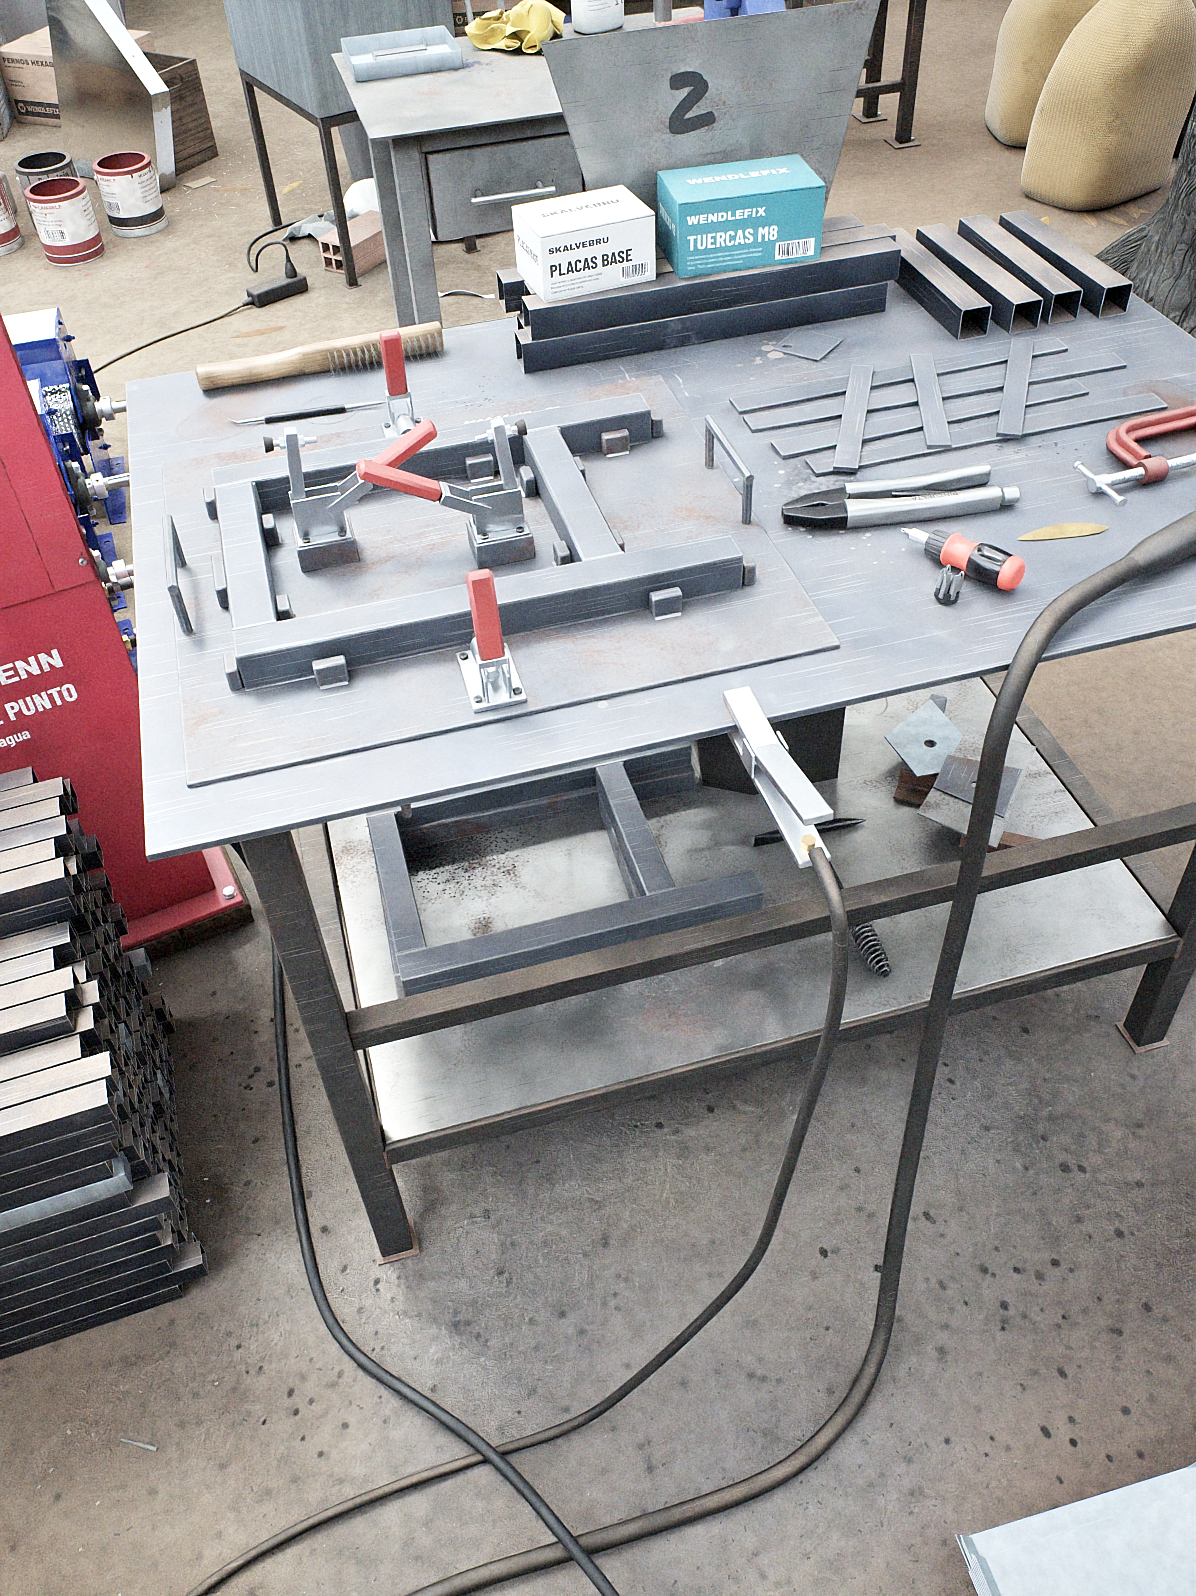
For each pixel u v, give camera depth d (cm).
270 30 338.7
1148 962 165.1
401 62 239.2
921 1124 141.1
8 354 139.2
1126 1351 151.4
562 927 158.7
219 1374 154.2
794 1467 142.3
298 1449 147.8
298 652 111.9
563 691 111.3
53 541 154.1
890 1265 147.4
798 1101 176.6
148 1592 138.3
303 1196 169.9
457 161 227.9
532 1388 151.4
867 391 144.3
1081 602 113.6
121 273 380.7
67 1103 132.6
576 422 135.8
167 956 199.3
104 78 418.9
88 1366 155.5
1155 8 350.2
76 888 147.7
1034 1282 157.6
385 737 108.1
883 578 121.5
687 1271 160.5
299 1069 183.8
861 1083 178.2
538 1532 140.7
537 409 145.8
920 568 122.3
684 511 130.0
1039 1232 162.1
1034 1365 150.8
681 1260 161.5
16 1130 130.7
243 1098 180.8
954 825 172.1
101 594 161.5
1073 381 144.9
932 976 160.5
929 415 140.1
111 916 171.5
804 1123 111.4
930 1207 165.0
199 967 197.5
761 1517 140.8
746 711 107.2
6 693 163.7
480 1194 169.0
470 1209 167.6
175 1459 147.6
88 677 167.7
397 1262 163.0
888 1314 148.5
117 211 394.4
